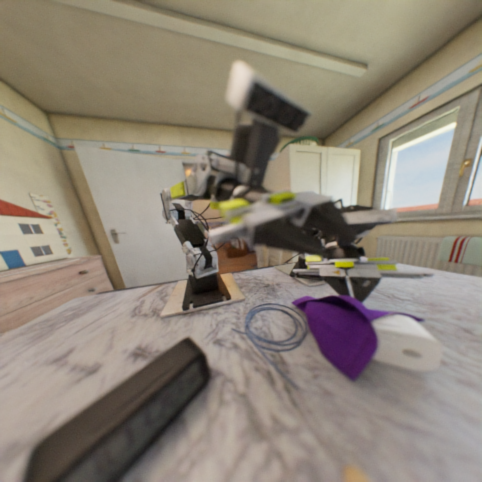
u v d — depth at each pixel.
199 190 0.248
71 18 0.679
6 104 0.920
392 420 0.127
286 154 1.215
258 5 0.680
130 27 0.722
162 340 0.242
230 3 0.668
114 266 1.530
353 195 1.436
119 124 1.297
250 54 0.871
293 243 0.115
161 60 0.869
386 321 0.178
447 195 0.985
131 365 0.199
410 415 0.130
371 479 0.099
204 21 0.715
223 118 1.361
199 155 0.213
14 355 0.232
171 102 1.154
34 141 1.044
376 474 0.101
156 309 0.342
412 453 0.109
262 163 0.162
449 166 0.962
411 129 1.098
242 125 0.152
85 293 0.798
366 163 1.417
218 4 0.668
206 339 0.237
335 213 0.145
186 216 0.435
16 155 0.924
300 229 0.122
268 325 0.260
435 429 0.120
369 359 0.149
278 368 0.178
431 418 0.127
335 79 1.063
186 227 0.403
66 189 1.227
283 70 0.975
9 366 0.212
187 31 0.734
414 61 0.977
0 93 0.899
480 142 0.846
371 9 0.719
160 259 1.477
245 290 0.410
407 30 0.811
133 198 1.289
